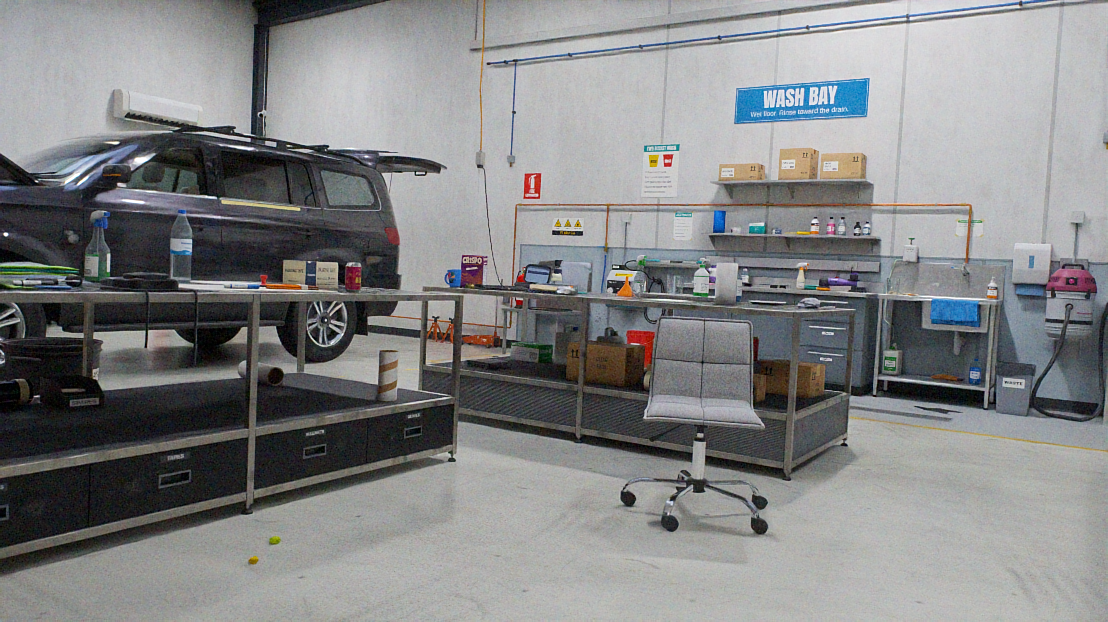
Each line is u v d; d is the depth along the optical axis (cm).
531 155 984.8
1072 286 661.7
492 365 527.2
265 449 314.7
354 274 360.6
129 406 339.9
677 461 435.1
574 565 273.3
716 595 253.6
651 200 901.1
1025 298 711.7
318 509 320.1
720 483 343.1
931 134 750.3
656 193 897.3
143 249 616.1
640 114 907.0
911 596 261.0
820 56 802.4
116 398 356.4
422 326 530.5
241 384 412.3
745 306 445.9
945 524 343.3
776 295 760.8
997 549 313.3
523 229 992.2
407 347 952.8
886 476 425.0
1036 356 707.8
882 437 534.9
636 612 237.8
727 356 354.4
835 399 470.3
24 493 243.6
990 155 725.0
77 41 1020.9
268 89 1237.3
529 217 987.4
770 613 242.0
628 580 262.3
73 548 265.6
